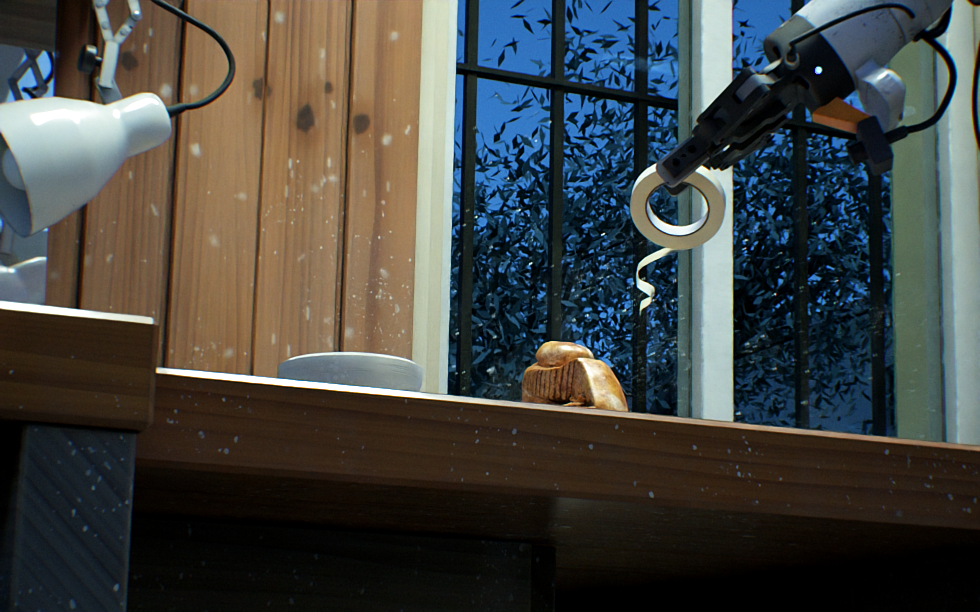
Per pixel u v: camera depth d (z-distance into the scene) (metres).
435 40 2.183
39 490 0.773
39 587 0.766
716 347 2.357
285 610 1.135
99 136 1.657
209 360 1.998
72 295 1.959
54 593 0.768
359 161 2.106
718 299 2.370
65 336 0.784
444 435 0.964
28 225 1.690
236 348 2.012
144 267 1.987
